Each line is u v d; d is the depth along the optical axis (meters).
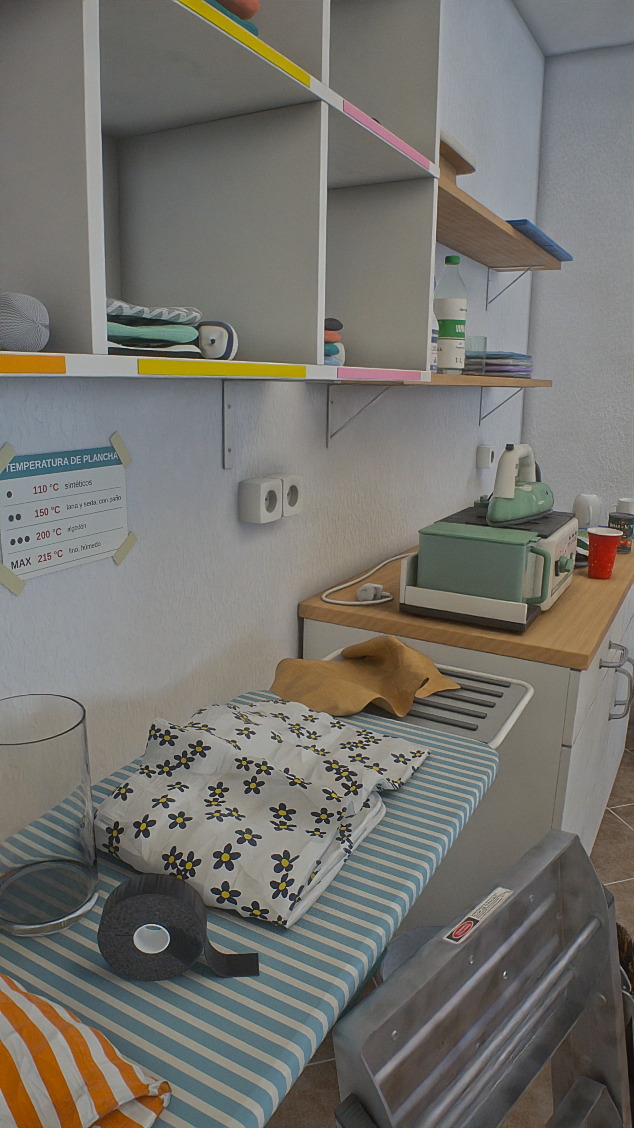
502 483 1.445
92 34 0.503
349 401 1.578
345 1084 0.566
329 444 1.514
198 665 1.228
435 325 1.658
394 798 0.854
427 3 1.018
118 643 1.053
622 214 2.556
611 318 2.646
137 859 0.697
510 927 0.766
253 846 0.692
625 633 1.893
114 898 0.571
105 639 1.029
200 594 1.208
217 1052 0.518
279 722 0.969
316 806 0.735
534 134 2.559
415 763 0.912
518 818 1.352
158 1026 0.539
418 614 1.421
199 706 1.246
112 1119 0.458
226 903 0.656
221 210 0.861
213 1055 0.515
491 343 2.406
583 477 2.809
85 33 0.498
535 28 2.350
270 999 0.567
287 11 0.772
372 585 1.495
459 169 1.666
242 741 0.833
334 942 0.629
